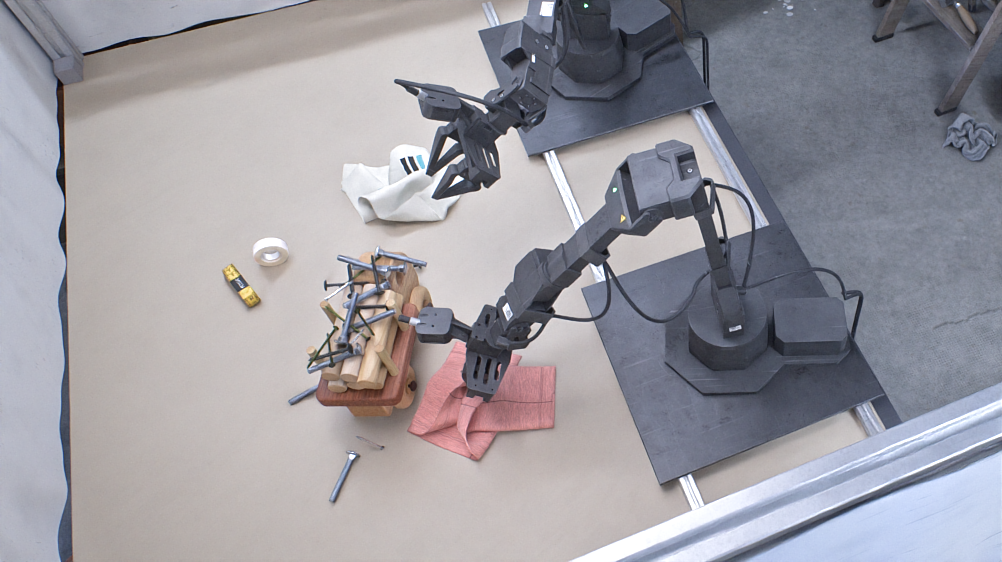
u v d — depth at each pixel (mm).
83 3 1776
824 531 667
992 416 713
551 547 1291
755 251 1564
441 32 1905
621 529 1308
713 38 2977
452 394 1387
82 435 1372
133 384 1423
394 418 1399
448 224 1616
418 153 1651
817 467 676
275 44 1873
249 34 1889
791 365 1434
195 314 1498
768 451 1382
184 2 1859
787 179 2636
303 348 1466
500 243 1595
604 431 1394
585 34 1735
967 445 689
